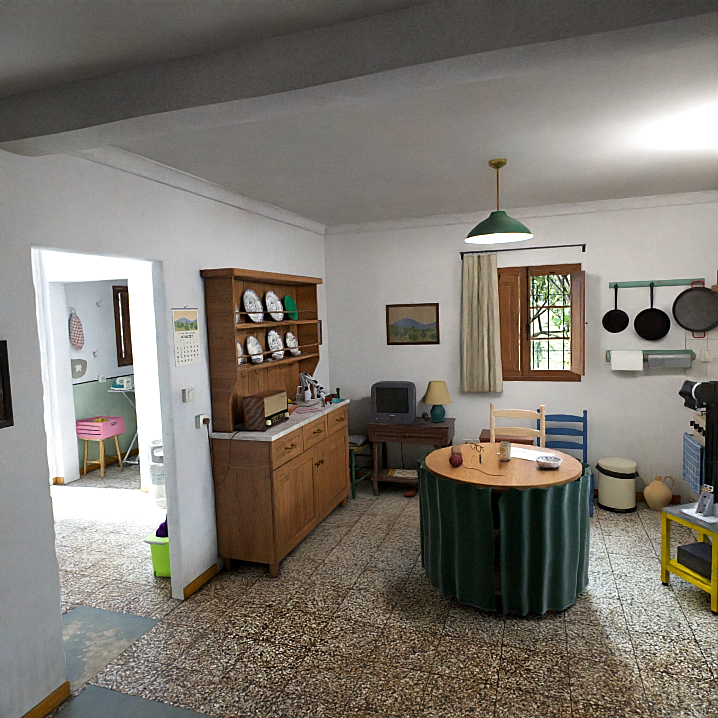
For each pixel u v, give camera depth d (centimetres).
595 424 464.6
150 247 295.2
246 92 171.5
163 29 157.7
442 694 236.1
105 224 264.6
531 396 480.1
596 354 459.3
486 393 492.8
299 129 247.5
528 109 231.8
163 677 253.3
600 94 217.7
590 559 356.1
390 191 384.1
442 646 269.7
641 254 441.3
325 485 417.7
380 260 514.4
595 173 349.3
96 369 611.7
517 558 283.4
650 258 439.4
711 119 253.1
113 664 264.1
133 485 546.4
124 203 276.8
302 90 167.1
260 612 305.9
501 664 254.6
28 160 225.0
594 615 292.1
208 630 290.0
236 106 177.6
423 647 269.3
